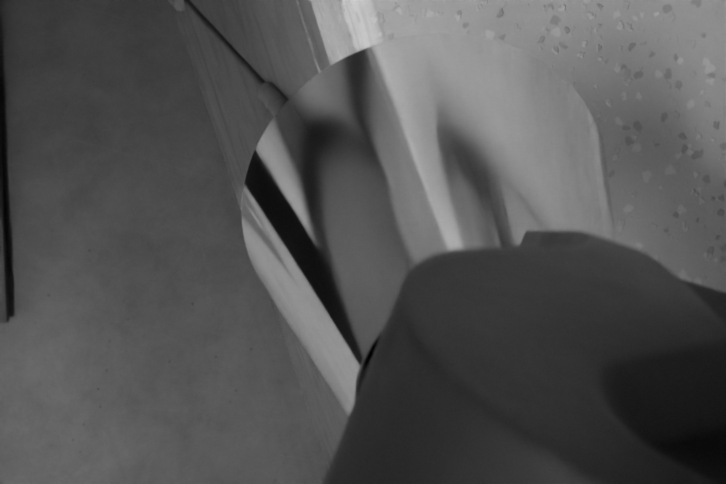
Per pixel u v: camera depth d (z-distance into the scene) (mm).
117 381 1157
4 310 1116
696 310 61
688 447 56
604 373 52
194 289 1151
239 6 561
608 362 53
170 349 1158
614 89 220
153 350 1156
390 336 52
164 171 1126
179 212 1135
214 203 1139
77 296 1136
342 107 167
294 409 1188
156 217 1133
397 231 152
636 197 224
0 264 1107
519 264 59
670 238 227
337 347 154
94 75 1101
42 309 1133
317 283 159
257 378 1177
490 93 165
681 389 56
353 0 211
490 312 53
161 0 1097
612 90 220
